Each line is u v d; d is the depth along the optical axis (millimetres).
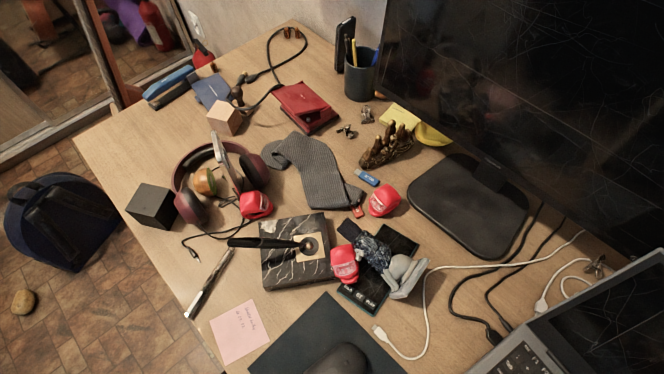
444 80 491
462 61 453
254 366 510
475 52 432
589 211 444
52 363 1183
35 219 1078
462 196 642
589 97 366
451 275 579
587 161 408
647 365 395
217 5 1348
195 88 805
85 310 1277
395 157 708
